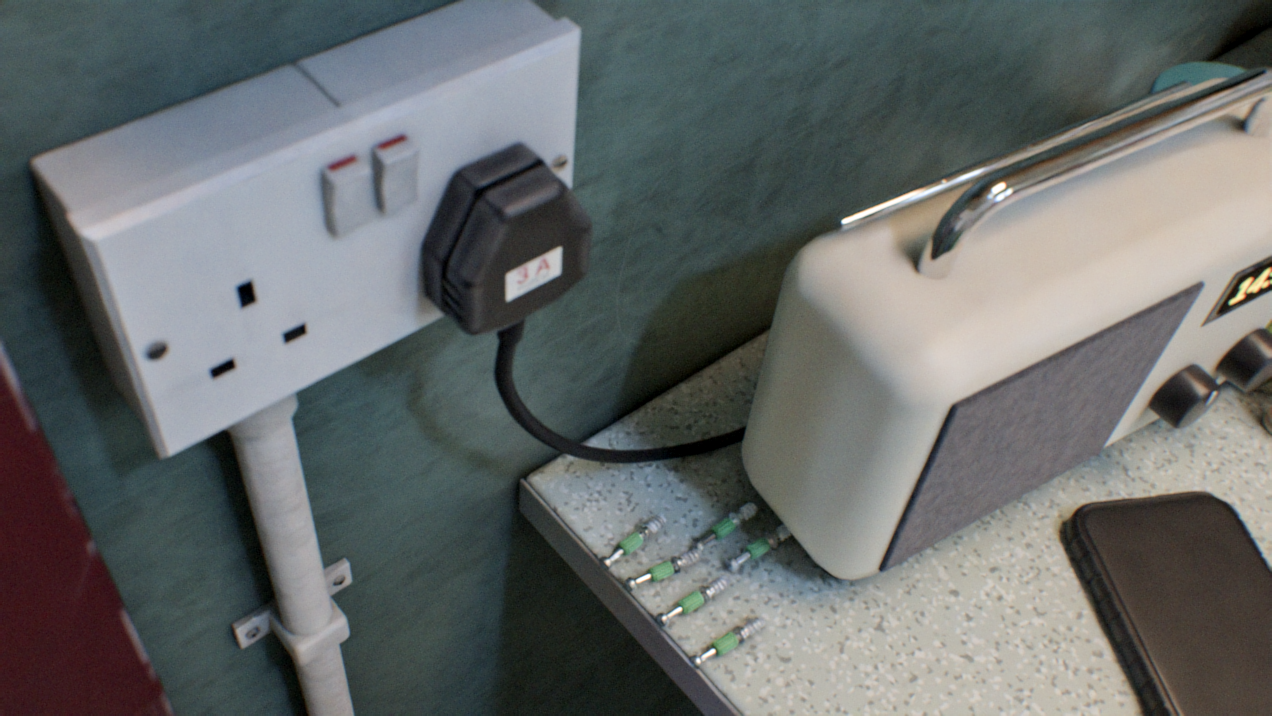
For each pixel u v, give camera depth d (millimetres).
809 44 485
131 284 291
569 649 735
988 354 416
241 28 308
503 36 338
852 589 525
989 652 510
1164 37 738
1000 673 504
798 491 493
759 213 546
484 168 341
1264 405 613
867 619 516
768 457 505
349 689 578
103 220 278
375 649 570
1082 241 448
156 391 319
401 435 471
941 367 409
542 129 355
